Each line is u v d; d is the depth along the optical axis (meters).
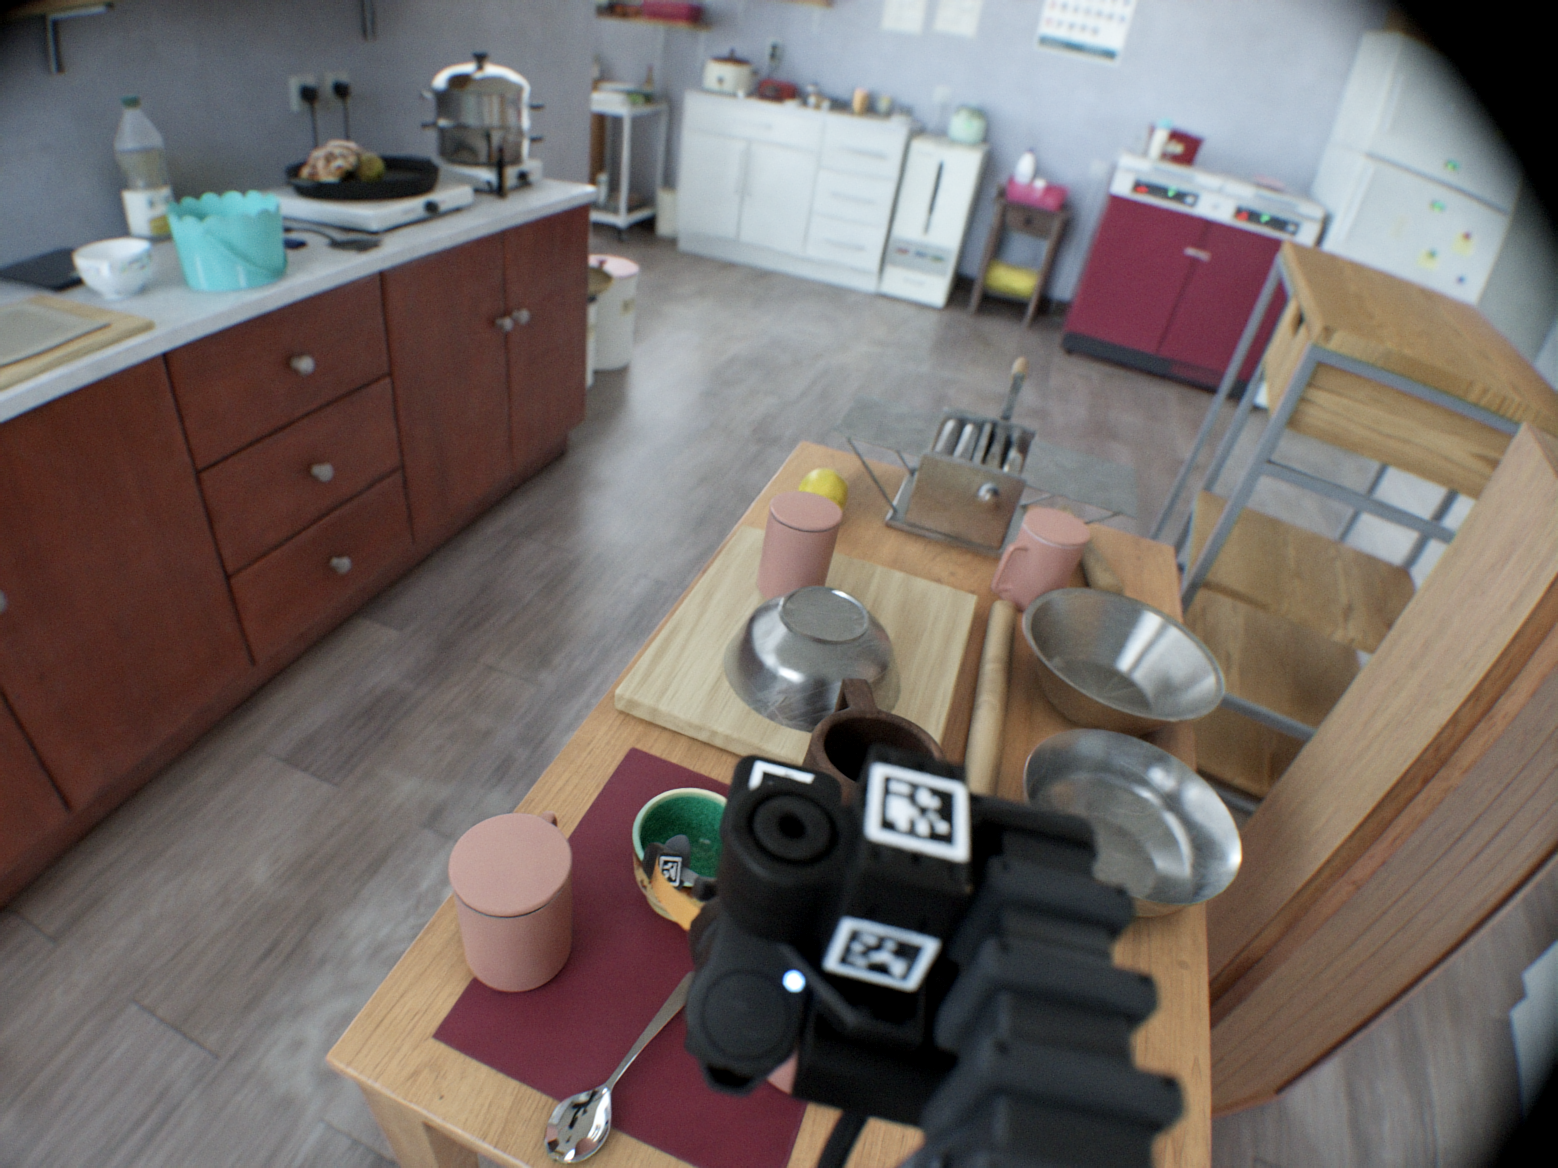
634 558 2.217
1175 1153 0.579
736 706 0.873
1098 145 3.957
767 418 3.008
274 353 1.363
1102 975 0.218
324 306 1.431
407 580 2.039
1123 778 0.837
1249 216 3.325
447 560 2.122
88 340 1.059
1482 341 1.384
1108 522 2.671
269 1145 1.042
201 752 1.551
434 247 1.631
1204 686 0.928
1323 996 0.904
